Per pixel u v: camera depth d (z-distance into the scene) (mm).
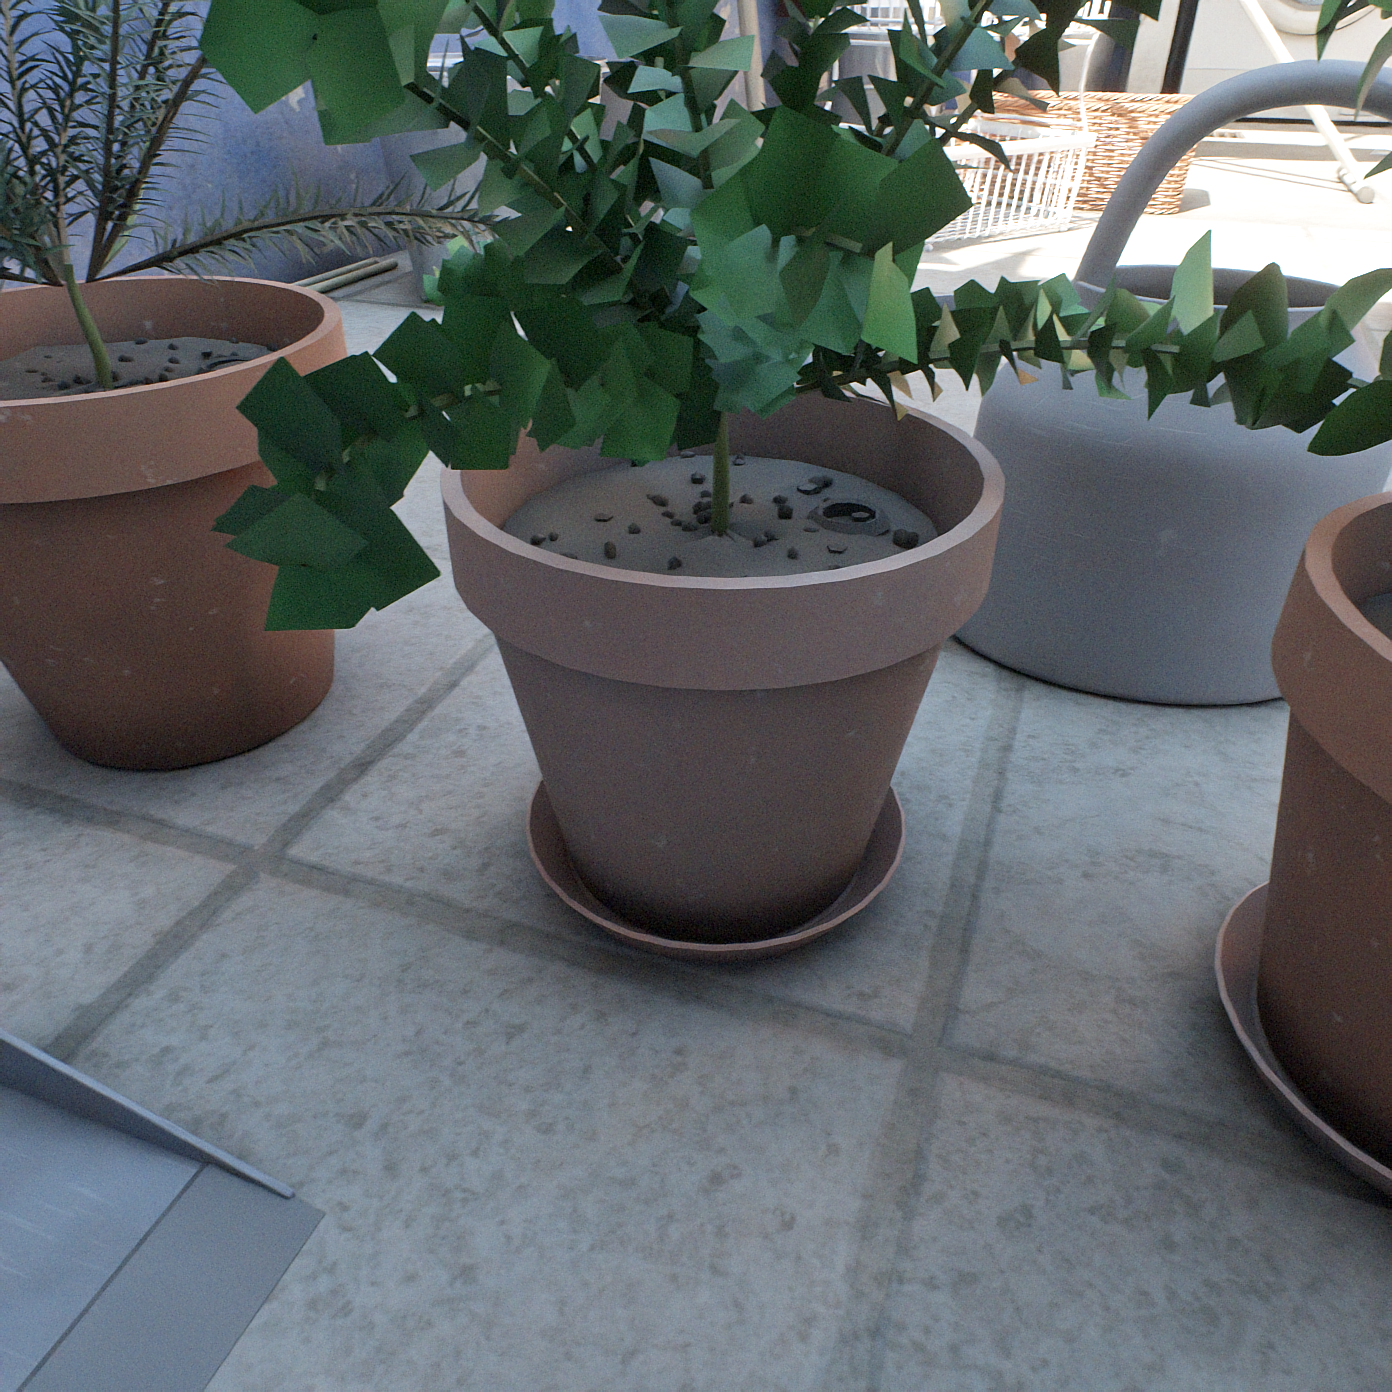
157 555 454
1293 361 332
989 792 523
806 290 185
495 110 263
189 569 466
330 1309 317
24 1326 309
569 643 327
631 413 291
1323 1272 327
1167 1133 367
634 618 313
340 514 175
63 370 512
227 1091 380
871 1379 301
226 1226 334
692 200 290
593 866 429
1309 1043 358
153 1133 353
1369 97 469
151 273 1198
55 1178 347
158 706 505
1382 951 310
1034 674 605
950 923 449
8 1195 342
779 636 313
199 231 1249
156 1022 405
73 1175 348
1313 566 316
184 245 462
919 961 431
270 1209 340
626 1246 333
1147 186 509
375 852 485
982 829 500
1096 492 539
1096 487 538
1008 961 432
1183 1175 354
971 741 558
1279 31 3094
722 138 290
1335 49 3071
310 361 466
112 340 573
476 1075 386
